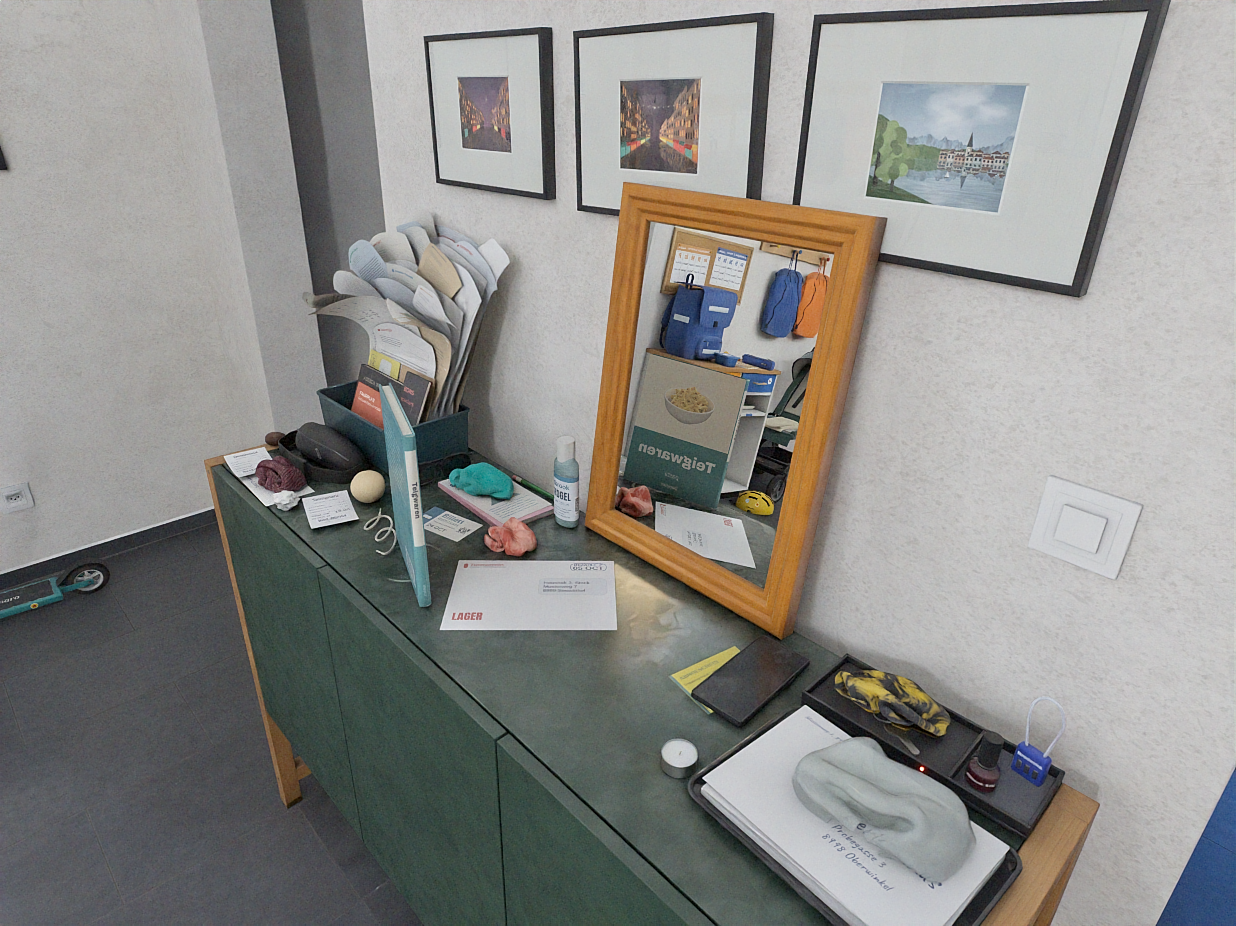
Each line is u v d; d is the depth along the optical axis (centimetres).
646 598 107.2
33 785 182.8
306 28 242.7
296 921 154.7
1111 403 74.0
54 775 185.5
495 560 114.9
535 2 114.6
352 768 128.4
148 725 200.4
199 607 245.4
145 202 243.7
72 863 165.0
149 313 254.7
